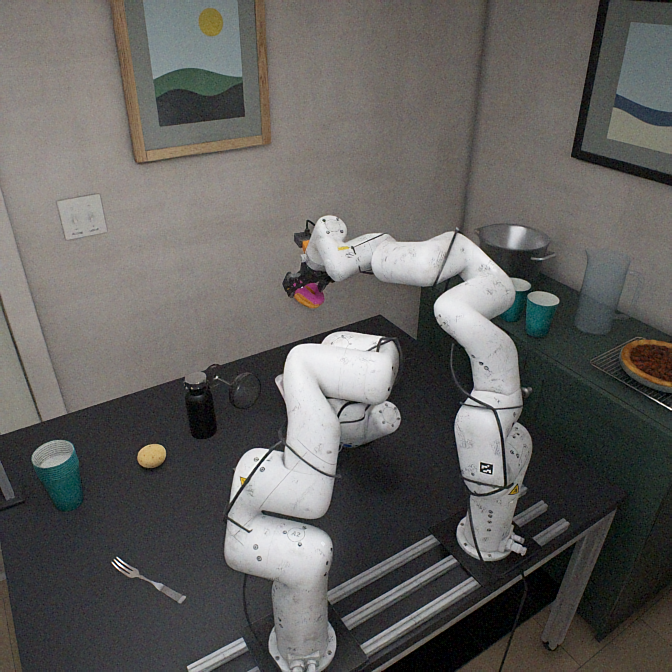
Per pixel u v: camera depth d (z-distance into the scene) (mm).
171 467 1481
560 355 1647
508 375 1016
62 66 1398
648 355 1554
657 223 1696
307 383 881
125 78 1466
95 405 1697
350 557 1248
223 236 1856
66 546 1262
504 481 1006
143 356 1894
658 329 1789
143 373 1922
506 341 996
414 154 2121
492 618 1609
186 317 1916
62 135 1470
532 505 1373
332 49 1763
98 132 1514
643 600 1855
